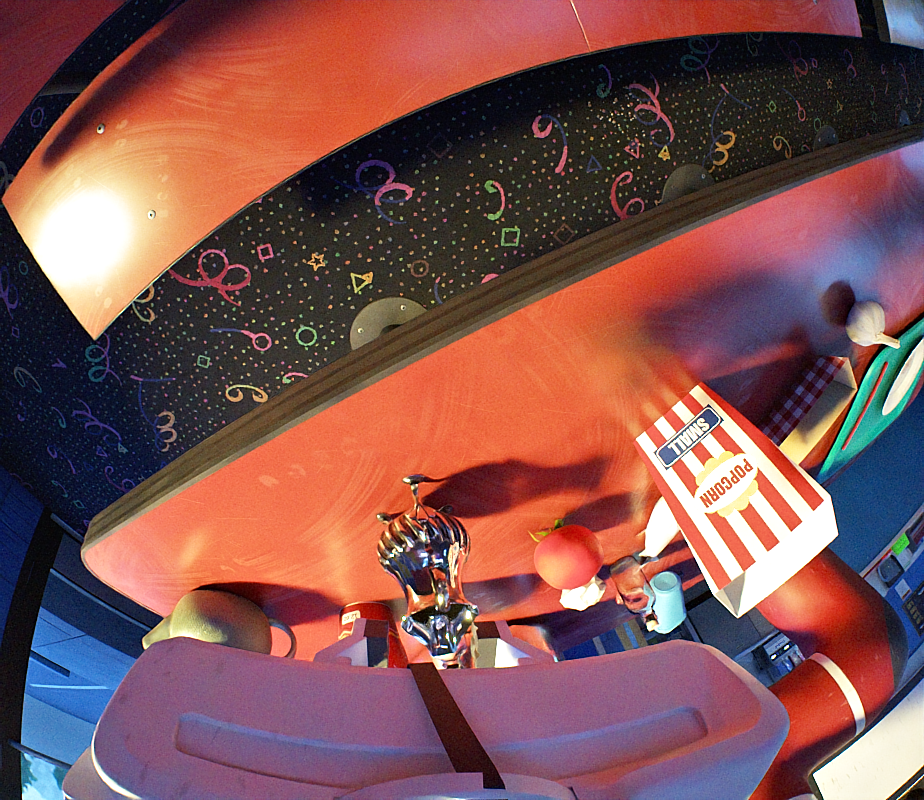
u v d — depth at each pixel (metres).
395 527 0.257
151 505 0.242
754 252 0.247
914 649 2.110
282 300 0.905
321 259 0.876
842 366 0.327
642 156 0.900
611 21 0.345
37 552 0.877
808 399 0.336
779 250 0.252
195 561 0.291
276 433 0.236
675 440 0.303
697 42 0.708
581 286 0.232
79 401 0.848
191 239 0.388
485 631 0.153
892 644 0.221
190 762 0.050
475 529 0.348
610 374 0.279
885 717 0.204
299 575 0.333
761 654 3.191
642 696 0.095
